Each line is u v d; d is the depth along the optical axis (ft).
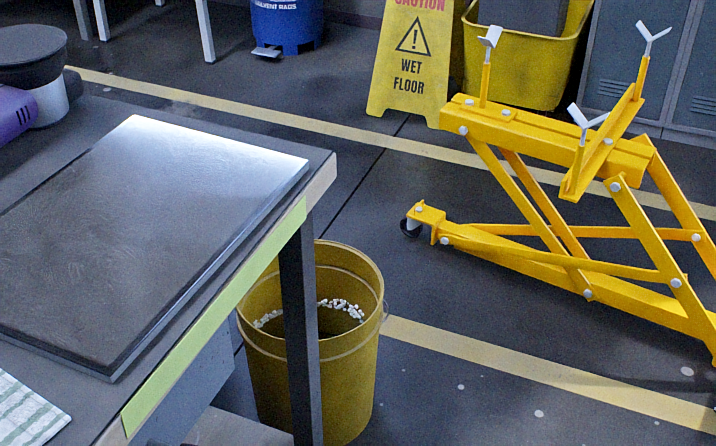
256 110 9.507
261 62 10.520
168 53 10.738
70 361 2.455
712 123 8.614
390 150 8.800
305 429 4.492
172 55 10.689
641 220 5.760
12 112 3.369
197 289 2.759
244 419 4.845
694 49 8.240
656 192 8.158
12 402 2.356
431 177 8.379
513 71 8.810
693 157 8.679
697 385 6.126
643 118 8.899
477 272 7.175
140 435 2.639
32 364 2.494
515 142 6.183
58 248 2.876
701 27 8.087
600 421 5.855
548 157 6.094
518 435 5.756
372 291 5.534
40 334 2.534
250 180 3.219
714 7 7.928
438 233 7.300
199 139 3.469
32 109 3.469
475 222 7.762
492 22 8.586
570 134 6.116
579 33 8.872
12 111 3.369
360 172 8.456
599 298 6.677
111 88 9.952
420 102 9.103
